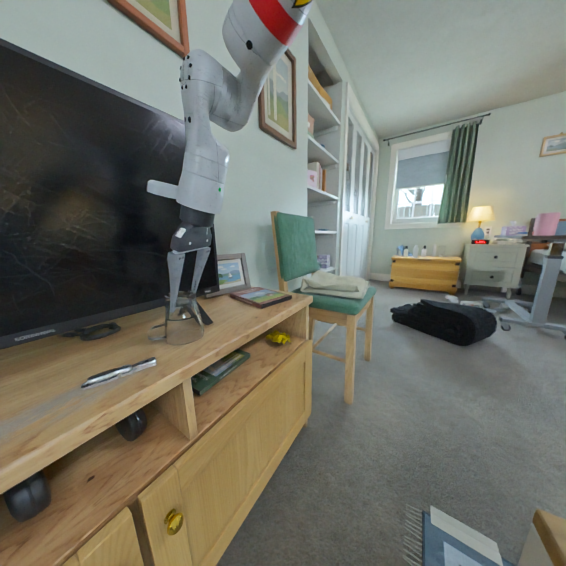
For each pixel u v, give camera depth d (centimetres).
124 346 41.6
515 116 242.1
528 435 80.5
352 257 274.6
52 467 34.7
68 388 30.1
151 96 62.0
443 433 81.9
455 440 79.0
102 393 29.0
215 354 39.7
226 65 82.3
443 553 50.8
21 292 31.8
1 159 29.1
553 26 150.5
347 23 145.6
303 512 59.3
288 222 108.1
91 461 35.6
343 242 236.6
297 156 132.4
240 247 98.9
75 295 36.8
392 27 149.0
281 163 119.1
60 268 34.9
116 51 54.3
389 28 149.7
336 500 61.8
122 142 39.8
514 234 182.9
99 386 30.4
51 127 32.4
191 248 37.6
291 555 51.3
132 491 31.2
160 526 33.0
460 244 290.7
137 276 44.3
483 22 146.7
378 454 74.5
